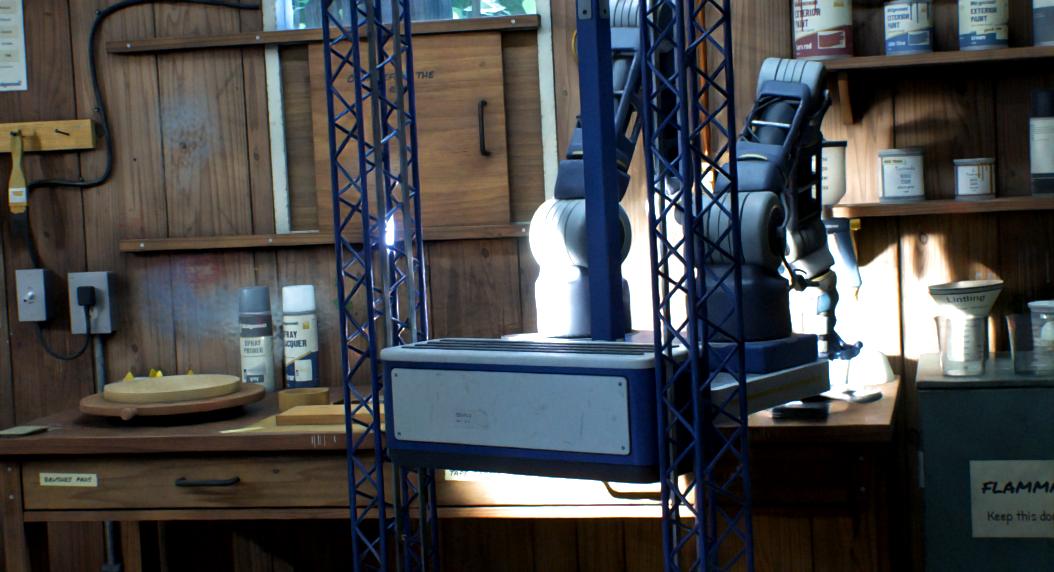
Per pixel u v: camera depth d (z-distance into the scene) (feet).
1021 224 11.492
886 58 11.042
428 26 12.102
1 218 12.976
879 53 11.595
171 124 12.639
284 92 12.494
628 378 7.575
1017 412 10.238
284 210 12.518
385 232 8.451
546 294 9.075
